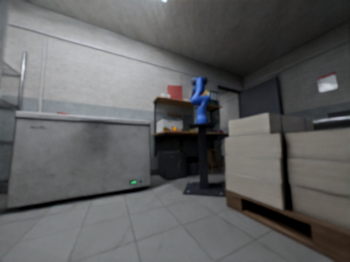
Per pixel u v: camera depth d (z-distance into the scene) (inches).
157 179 78.61
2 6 12.80
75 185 47.94
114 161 54.55
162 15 76.36
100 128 53.33
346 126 80.83
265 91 117.99
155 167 91.15
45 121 45.80
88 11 73.39
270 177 31.54
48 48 70.29
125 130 57.69
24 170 42.34
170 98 87.28
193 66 115.40
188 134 89.68
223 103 193.93
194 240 27.74
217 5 71.40
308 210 26.37
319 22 82.51
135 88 89.89
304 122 41.65
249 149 36.63
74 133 49.25
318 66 92.61
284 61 111.26
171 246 26.19
